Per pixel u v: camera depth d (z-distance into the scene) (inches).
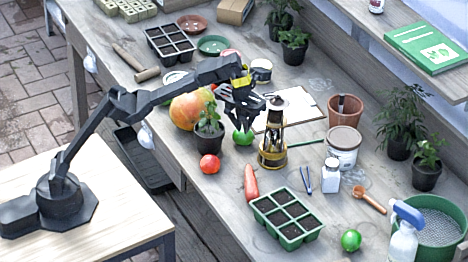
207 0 130.24
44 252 95.05
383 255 92.99
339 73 117.75
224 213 97.14
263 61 115.49
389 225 96.43
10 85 169.33
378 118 100.23
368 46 120.40
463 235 91.62
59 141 157.12
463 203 99.36
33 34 183.06
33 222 97.34
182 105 104.80
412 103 99.85
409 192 100.55
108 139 142.06
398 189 100.88
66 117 162.42
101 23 125.19
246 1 126.23
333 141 101.33
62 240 96.54
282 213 94.77
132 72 116.46
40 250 95.25
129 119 91.11
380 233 95.47
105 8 126.67
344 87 115.41
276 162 102.23
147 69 115.57
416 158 100.82
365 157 104.97
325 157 104.76
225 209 97.62
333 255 92.83
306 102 112.22
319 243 94.11
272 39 122.82
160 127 108.01
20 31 183.74
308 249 93.41
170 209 130.46
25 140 157.06
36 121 161.24
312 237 93.69
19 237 96.56
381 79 110.84
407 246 86.75
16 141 156.76
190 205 131.25
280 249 93.30
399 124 101.20
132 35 123.11
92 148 108.48
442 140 97.68
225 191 99.81
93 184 103.60
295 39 116.54
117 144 141.20
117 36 122.83
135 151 139.94
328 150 102.44
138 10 125.43
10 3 192.24
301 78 116.60
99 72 123.47
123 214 100.01
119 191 102.86
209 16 127.39
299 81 116.08
